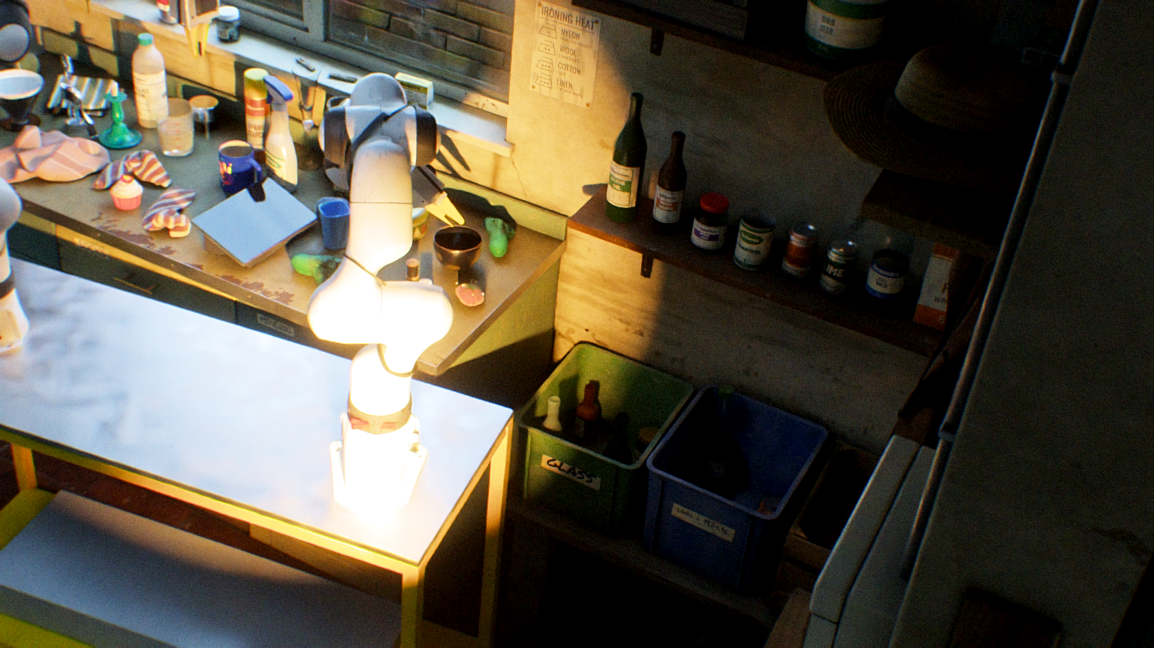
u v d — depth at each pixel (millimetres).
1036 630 1363
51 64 3870
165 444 2723
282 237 3261
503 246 3316
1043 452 1279
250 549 3743
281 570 3267
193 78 3755
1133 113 1095
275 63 3575
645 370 3483
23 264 3138
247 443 2746
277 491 2649
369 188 2503
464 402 2904
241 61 3605
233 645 3084
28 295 3051
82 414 2769
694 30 2737
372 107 2602
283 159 3415
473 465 2756
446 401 2901
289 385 2895
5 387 2811
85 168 3439
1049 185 1154
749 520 3097
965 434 1308
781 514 3165
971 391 1288
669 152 3184
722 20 2703
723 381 3435
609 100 3189
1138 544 1282
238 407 2827
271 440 2759
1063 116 1124
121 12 3717
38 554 3241
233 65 3666
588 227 3148
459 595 3683
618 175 3107
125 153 3546
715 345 3392
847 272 2973
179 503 3852
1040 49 2037
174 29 3669
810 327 3241
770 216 3057
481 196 3467
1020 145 1832
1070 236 1167
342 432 2742
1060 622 1364
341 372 2944
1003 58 2066
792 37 2753
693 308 3368
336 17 5530
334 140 2565
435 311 2533
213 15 3009
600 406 3600
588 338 3566
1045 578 1346
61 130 3603
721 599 3215
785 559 3111
